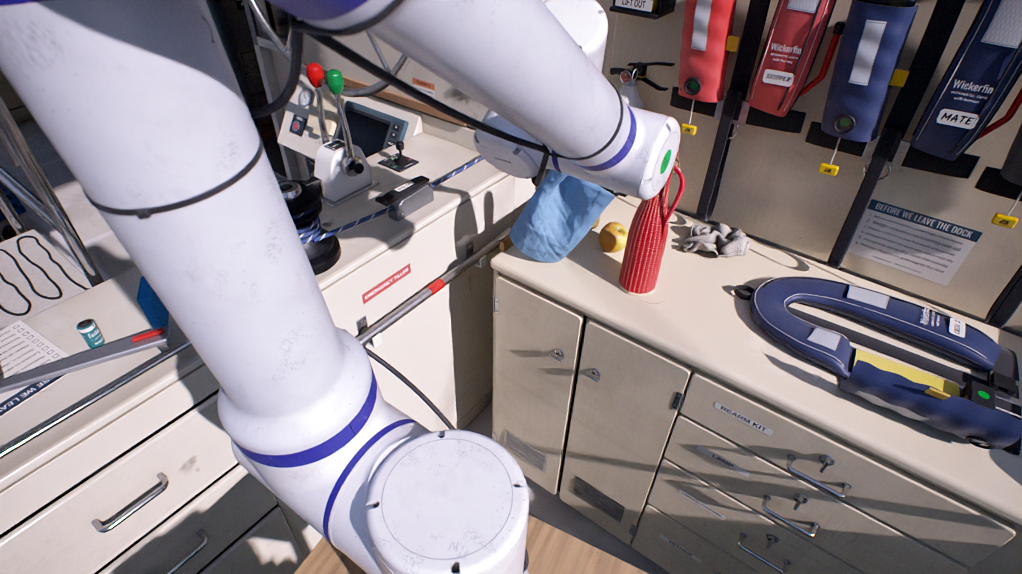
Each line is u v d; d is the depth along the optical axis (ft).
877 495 3.081
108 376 2.966
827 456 3.150
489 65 1.171
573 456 4.821
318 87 4.037
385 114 5.499
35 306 4.071
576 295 3.846
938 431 2.992
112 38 0.914
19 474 2.539
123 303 3.425
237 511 3.775
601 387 4.110
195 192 1.139
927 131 3.142
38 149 11.735
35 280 4.307
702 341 3.512
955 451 2.893
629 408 4.033
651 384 3.764
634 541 4.908
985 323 3.473
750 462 3.559
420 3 0.935
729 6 3.450
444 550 1.593
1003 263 3.461
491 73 1.201
